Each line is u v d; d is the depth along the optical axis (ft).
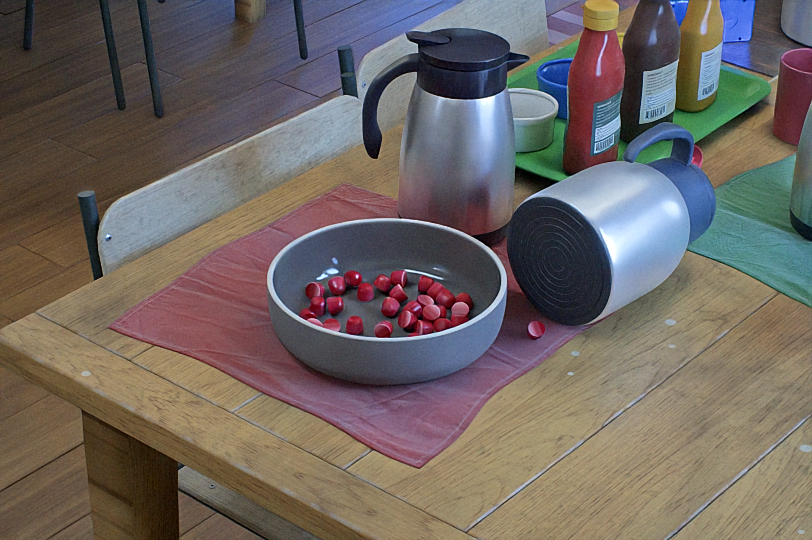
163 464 6.858
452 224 6.947
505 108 6.874
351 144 7.946
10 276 11.740
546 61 8.337
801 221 7.145
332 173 7.552
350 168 7.592
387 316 6.555
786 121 7.820
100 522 6.978
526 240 6.551
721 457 5.966
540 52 8.601
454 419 6.111
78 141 13.329
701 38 7.883
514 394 6.244
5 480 9.959
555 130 7.891
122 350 6.424
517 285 6.836
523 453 5.964
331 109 7.817
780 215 7.325
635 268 6.407
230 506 7.352
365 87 8.237
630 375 6.354
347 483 5.813
